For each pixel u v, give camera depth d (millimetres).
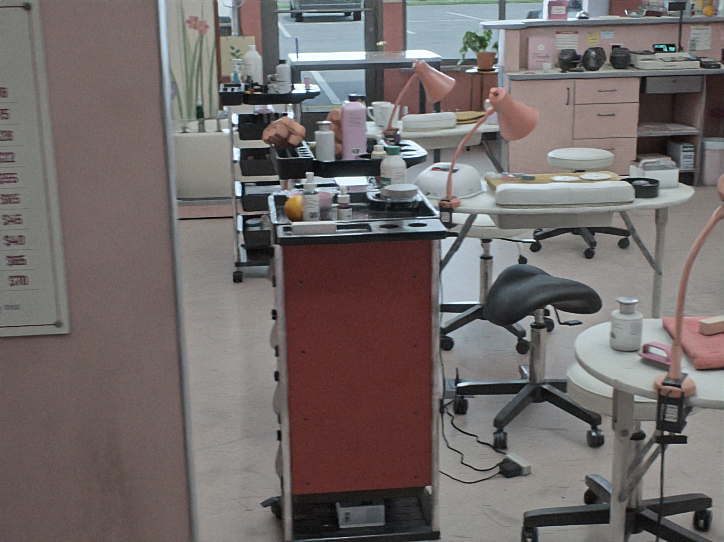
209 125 6975
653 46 7153
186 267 5464
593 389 2528
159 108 1216
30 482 1318
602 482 2879
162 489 1338
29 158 1213
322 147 3292
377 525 2732
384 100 9072
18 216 1229
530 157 6982
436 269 2492
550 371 3977
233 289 5073
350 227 2419
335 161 3199
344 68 7878
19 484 1317
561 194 3357
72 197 1232
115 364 1289
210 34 7188
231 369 4058
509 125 3386
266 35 8859
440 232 2338
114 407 1304
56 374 1285
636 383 1954
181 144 6441
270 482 3159
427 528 2683
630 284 5032
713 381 1956
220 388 3876
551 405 3671
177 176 6503
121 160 1227
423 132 4947
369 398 2571
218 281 5208
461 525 2896
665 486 3090
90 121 1212
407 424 2599
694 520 2844
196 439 3458
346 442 2595
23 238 1236
